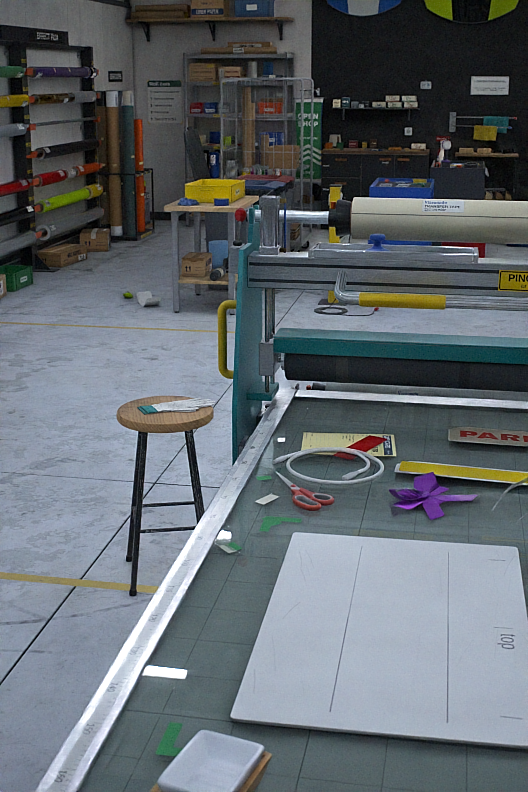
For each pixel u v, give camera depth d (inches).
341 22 476.84
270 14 470.71
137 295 328.50
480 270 98.74
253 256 102.49
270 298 104.76
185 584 68.98
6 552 156.26
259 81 471.79
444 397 109.04
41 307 322.59
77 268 388.10
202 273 316.07
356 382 104.47
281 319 306.57
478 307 95.78
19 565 152.10
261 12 468.15
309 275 101.94
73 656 128.11
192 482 150.11
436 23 469.35
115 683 57.62
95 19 445.79
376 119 486.05
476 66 471.32
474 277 99.04
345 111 487.64
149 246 437.80
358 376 103.49
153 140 508.22
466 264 97.50
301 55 484.23
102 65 457.77
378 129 487.15
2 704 118.10
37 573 149.65
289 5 478.96
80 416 218.97
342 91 485.36
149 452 197.97
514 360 99.50
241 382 103.32
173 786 46.14
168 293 342.77
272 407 105.84
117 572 150.01
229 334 288.20
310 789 49.55
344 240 452.89
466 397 111.37
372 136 488.55
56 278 368.98
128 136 442.02
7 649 129.61
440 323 300.77
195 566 71.53
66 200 403.02
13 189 354.88
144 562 153.12
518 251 425.02
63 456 195.91
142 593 143.90
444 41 470.88
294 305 324.48
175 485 182.00
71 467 190.40
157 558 154.40
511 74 469.48
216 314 312.40
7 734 112.63
